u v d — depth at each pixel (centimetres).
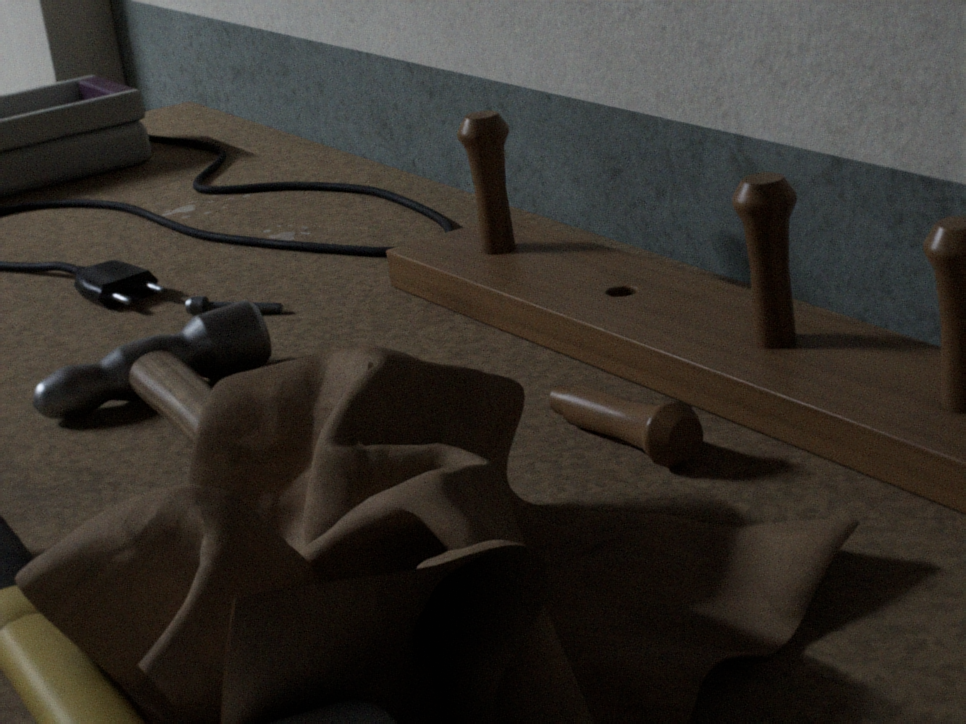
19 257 105.3
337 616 41.9
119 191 117.4
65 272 101.1
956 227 61.0
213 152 124.5
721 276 86.4
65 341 89.5
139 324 90.6
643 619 55.9
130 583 49.1
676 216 88.9
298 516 60.8
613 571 58.1
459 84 104.3
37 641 53.7
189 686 45.8
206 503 48.2
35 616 55.5
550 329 79.2
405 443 58.8
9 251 106.8
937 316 74.5
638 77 88.5
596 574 58.1
